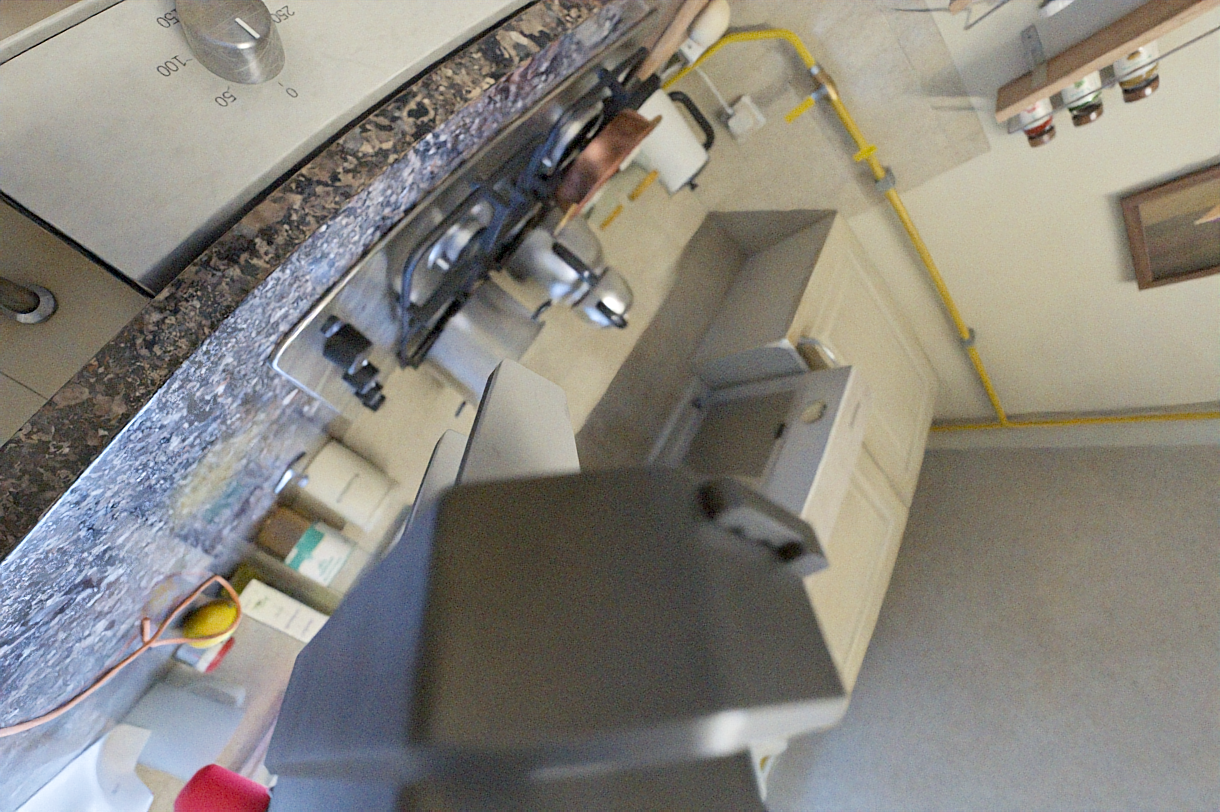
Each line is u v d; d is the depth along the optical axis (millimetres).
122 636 287
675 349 1080
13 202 167
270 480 427
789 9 665
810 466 676
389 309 398
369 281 290
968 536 1205
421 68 220
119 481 168
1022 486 1155
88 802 374
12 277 154
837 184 902
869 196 882
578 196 477
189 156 160
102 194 145
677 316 1091
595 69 376
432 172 260
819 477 659
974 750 890
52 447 137
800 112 761
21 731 219
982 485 1257
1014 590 1023
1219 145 500
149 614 317
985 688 948
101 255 145
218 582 495
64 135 138
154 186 154
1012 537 1101
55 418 138
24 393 156
